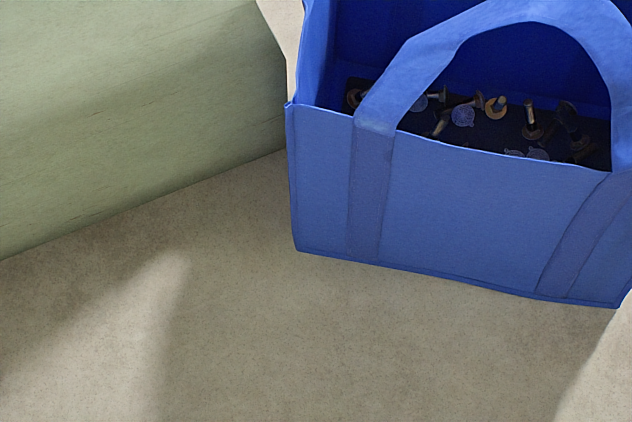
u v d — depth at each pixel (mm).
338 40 1362
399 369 1309
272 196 1365
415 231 1226
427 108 1396
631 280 1241
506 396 1301
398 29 1314
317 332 1319
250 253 1345
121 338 1315
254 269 1340
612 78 902
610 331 1324
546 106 1400
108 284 1332
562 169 980
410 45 879
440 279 1339
